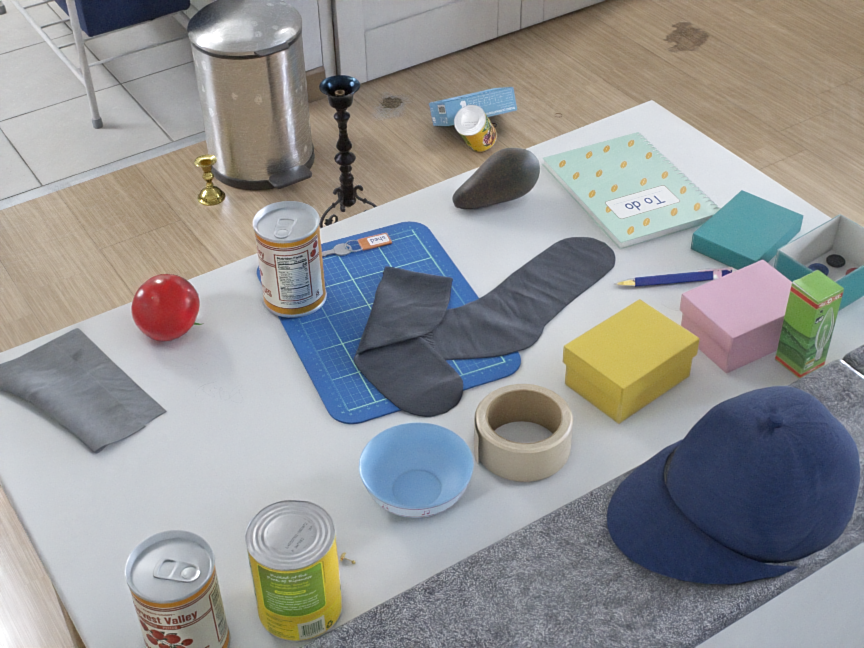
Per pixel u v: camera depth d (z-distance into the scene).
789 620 1.164
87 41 3.441
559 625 1.040
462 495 1.226
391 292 1.444
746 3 3.550
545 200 1.592
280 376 1.357
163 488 1.239
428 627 1.041
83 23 3.004
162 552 1.048
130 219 2.823
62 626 2.005
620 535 1.088
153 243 2.755
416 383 1.336
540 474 1.232
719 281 1.380
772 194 1.594
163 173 2.958
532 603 1.057
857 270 1.397
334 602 1.099
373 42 3.177
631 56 3.336
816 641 1.237
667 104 3.154
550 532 1.114
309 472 1.252
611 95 3.190
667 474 1.144
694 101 3.162
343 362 1.367
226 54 2.669
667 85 3.222
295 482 1.242
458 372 1.353
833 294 1.279
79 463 1.266
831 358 1.365
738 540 1.074
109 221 2.818
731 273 1.390
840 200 2.837
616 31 3.439
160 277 1.381
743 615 1.063
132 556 1.041
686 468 1.094
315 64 3.142
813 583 1.146
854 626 1.275
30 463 1.267
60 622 2.011
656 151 1.652
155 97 3.215
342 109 2.597
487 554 1.096
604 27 3.457
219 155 2.872
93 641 1.106
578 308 1.434
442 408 1.313
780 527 1.059
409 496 1.221
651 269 1.485
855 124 3.072
